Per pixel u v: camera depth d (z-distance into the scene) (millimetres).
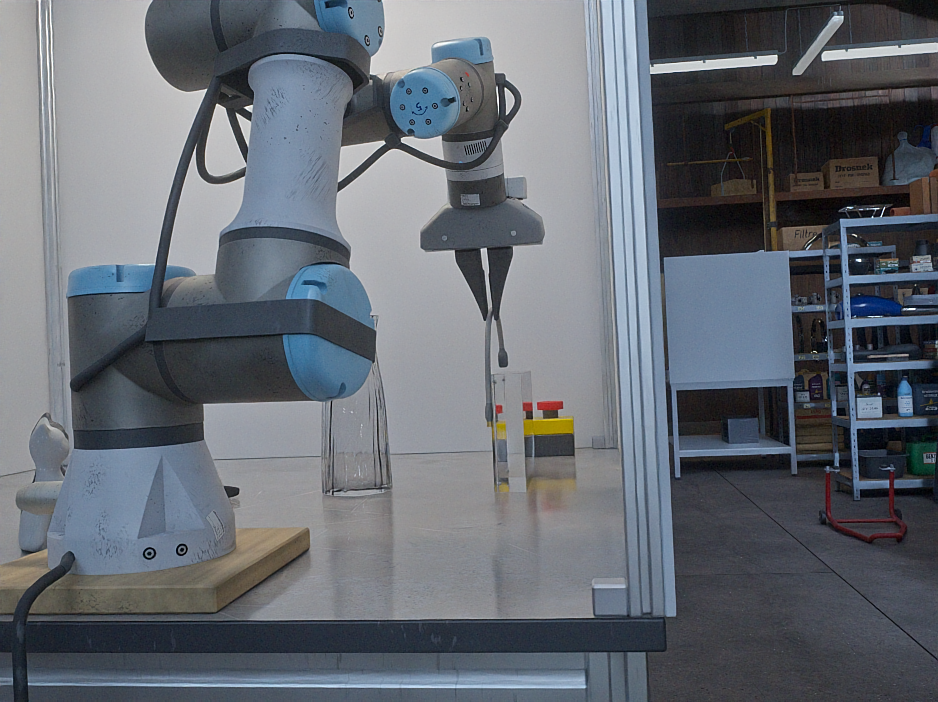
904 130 10567
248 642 531
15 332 1443
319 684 537
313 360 556
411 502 953
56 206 1539
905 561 4173
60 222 1546
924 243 6060
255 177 610
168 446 621
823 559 4291
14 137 1462
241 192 1504
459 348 1454
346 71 642
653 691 2724
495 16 1451
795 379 7708
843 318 6069
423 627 518
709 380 7123
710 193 10821
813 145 10688
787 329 7054
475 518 839
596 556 659
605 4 507
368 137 878
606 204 1406
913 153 9591
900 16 10585
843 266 5846
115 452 608
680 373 7151
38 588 524
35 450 772
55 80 1550
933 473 5912
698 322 7138
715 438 7987
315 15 626
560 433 1329
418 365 1463
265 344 562
